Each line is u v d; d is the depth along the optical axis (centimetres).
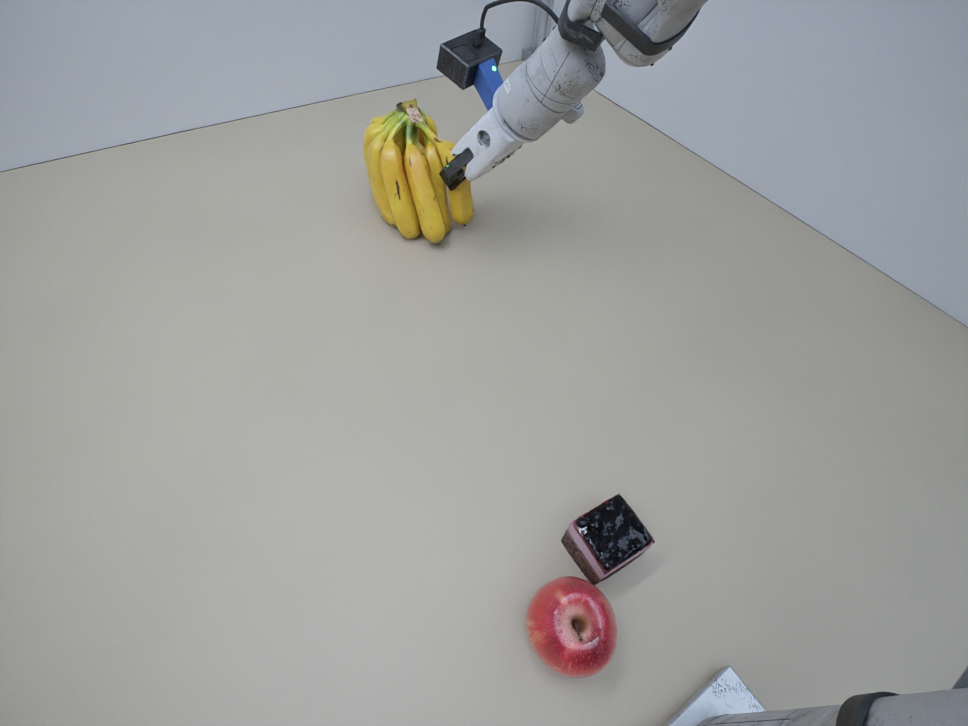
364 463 53.6
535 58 50.8
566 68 48.4
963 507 54.4
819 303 74.0
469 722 39.9
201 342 62.5
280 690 40.5
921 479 56.3
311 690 40.6
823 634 45.5
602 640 38.2
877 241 78.3
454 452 55.0
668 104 100.4
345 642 43.0
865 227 79.0
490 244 78.0
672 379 63.3
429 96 108.6
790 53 78.0
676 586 47.5
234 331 63.9
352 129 97.7
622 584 47.3
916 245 74.1
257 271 71.1
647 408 60.2
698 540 50.4
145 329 63.3
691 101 95.9
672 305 71.8
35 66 76.2
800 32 75.6
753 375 64.5
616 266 76.4
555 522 50.7
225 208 79.8
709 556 49.5
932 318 73.4
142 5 78.3
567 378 62.4
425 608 45.0
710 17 86.2
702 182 93.1
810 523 52.2
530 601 42.1
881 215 76.4
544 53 49.4
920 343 70.0
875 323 72.0
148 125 90.0
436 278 72.4
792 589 47.9
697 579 48.0
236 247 74.1
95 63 79.9
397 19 101.3
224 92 93.1
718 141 94.5
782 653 44.4
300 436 55.1
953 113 64.5
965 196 66.9
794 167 84.6
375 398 58.8
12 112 78.3
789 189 86.8
